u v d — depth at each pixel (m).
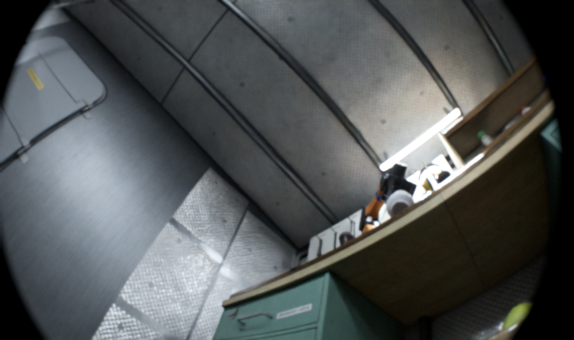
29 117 0.906
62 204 0.949
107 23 1.544
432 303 0.756
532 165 0.401
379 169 1.553
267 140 1.765
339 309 0.658
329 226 1.910
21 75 0.904
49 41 1.171
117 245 1.096
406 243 0.620
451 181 0.541
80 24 1.552
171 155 1.708
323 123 1.589
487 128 0.938
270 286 0.877
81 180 1.101
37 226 0.781
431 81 1.244
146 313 1.001
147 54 1.659
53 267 0.761
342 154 1.640
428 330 0.757
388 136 1.485
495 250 0.566
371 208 1.118
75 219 0.976
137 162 1.462
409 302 0.769
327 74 1.440
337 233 1.558
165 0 1.401
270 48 1.458
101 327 0.787
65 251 0.852
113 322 0.846
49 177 0.942
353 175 1.675
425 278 0.684
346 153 1.627
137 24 1.480
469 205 0.514
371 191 1.677
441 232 0.576
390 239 0.624
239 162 1.915
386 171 1.543
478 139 0.903
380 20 1.185
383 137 1.499
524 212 0.472
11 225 0.654
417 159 1.474
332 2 1.214
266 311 0.808
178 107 1.836
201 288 1.310
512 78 0.771
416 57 1.215
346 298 0.710
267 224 2.032
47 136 1.013
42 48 1.100
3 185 0.680
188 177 1.718
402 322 0.858
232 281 1.491
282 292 0.834
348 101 1.476
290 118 1.640
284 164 1.764
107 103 1.481
